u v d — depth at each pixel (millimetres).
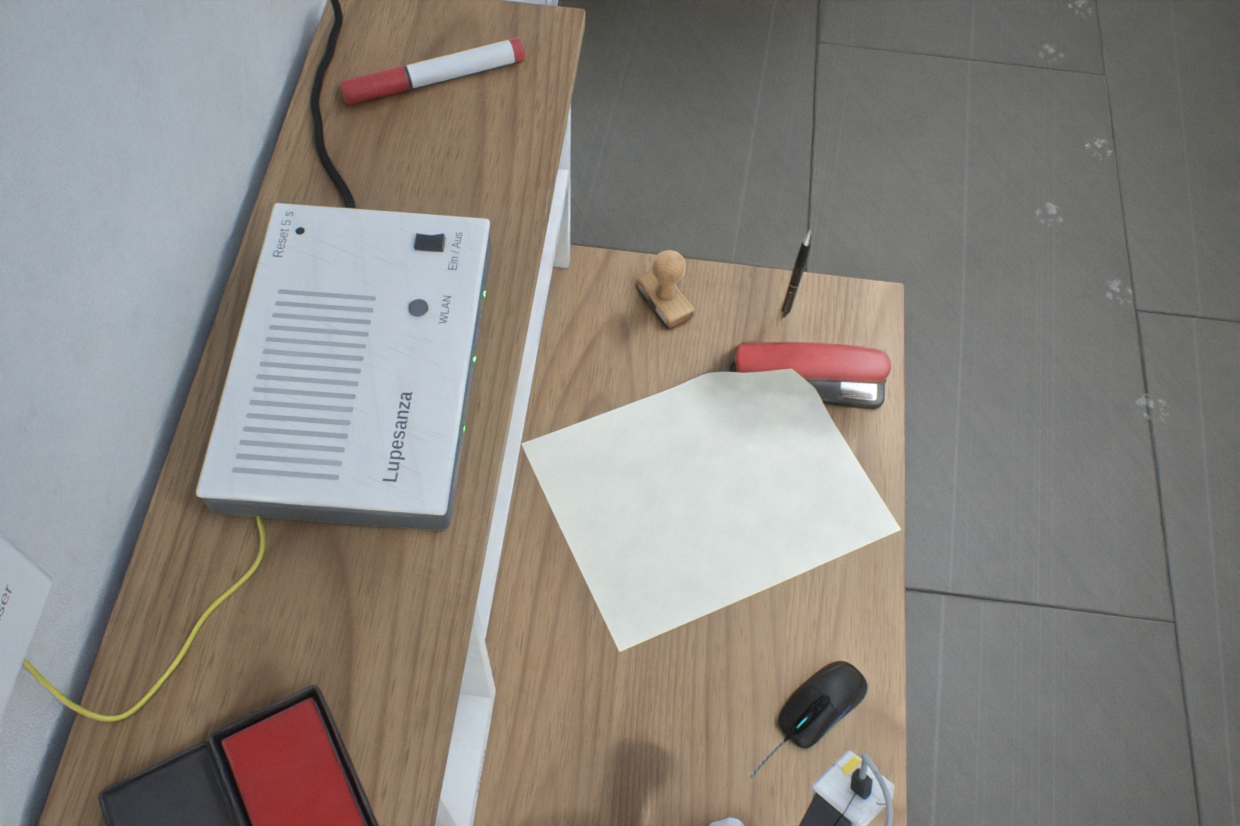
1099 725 1696
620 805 895
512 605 971
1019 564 1816
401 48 847
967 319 2042
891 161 2216
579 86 2279
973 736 1680
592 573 987
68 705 582
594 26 2363
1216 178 2227
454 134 808
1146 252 2131
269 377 665
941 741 1675
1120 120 2292
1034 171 2218
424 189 783
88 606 637
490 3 873
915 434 1923
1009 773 1656
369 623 633
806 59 2342
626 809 894
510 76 837
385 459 642
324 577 645
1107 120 2292
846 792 685
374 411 657
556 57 848
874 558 1005
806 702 918
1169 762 1673
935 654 1739
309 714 593
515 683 938
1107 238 2145
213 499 635
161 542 651
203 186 723
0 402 525
